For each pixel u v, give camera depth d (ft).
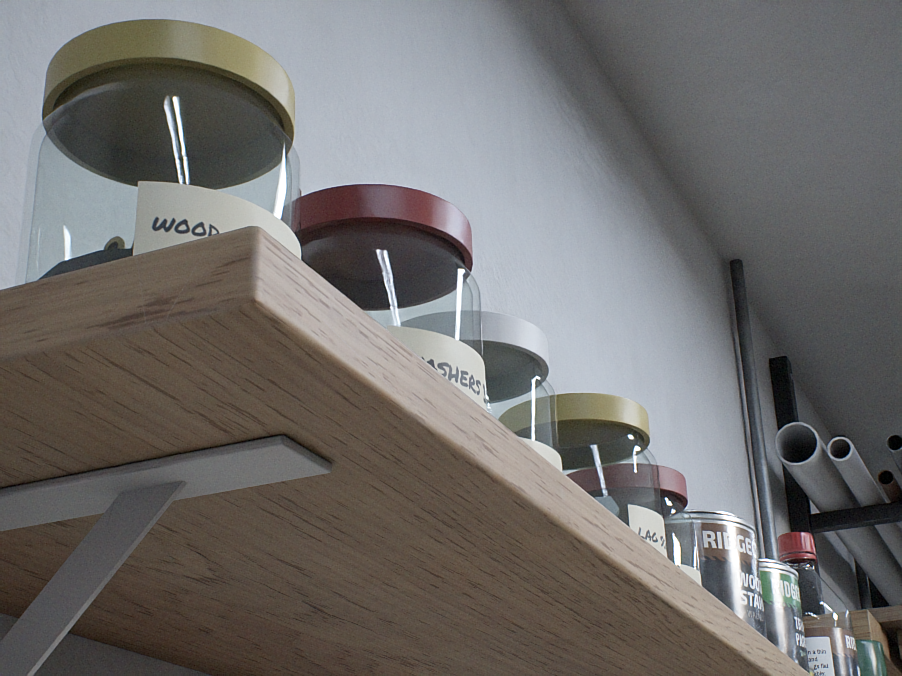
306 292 1.003
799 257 6.464
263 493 1.300
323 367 1.035
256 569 1.541
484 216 3.582
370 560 1.520
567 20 4.732
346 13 3.021
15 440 1.156
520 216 3.854
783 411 6.972
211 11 2.472
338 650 1.935
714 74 5.117
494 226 3.638
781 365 7.064
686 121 5.397
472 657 2.003
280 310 0.963
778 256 6.449
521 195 3.898
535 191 4.025
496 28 3.985
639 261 5.006
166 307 0.964
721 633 1.953
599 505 1.547
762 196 5.940
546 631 1.862
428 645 1.921
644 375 4.758
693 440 5.238
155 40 1.339
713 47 4.966
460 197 3.448
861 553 7.436
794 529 6.736
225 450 1.174
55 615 1.234
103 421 1.122
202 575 1.557
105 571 1.229
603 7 4.743
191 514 1.352
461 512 1.370
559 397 2.256
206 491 1.259
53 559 1.482
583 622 1.819
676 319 5.369
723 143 5.549
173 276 0.971
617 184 4.928
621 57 5.006
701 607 1.877
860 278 6.680
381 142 3.060
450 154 3.442
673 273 5.476
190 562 1.508
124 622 1.750
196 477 1.223
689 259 5.805
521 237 3.826
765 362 7.010
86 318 0.991
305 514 1.362
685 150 5.589
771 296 6.834
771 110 5.343
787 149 5.603
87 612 1.698
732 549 2.969
